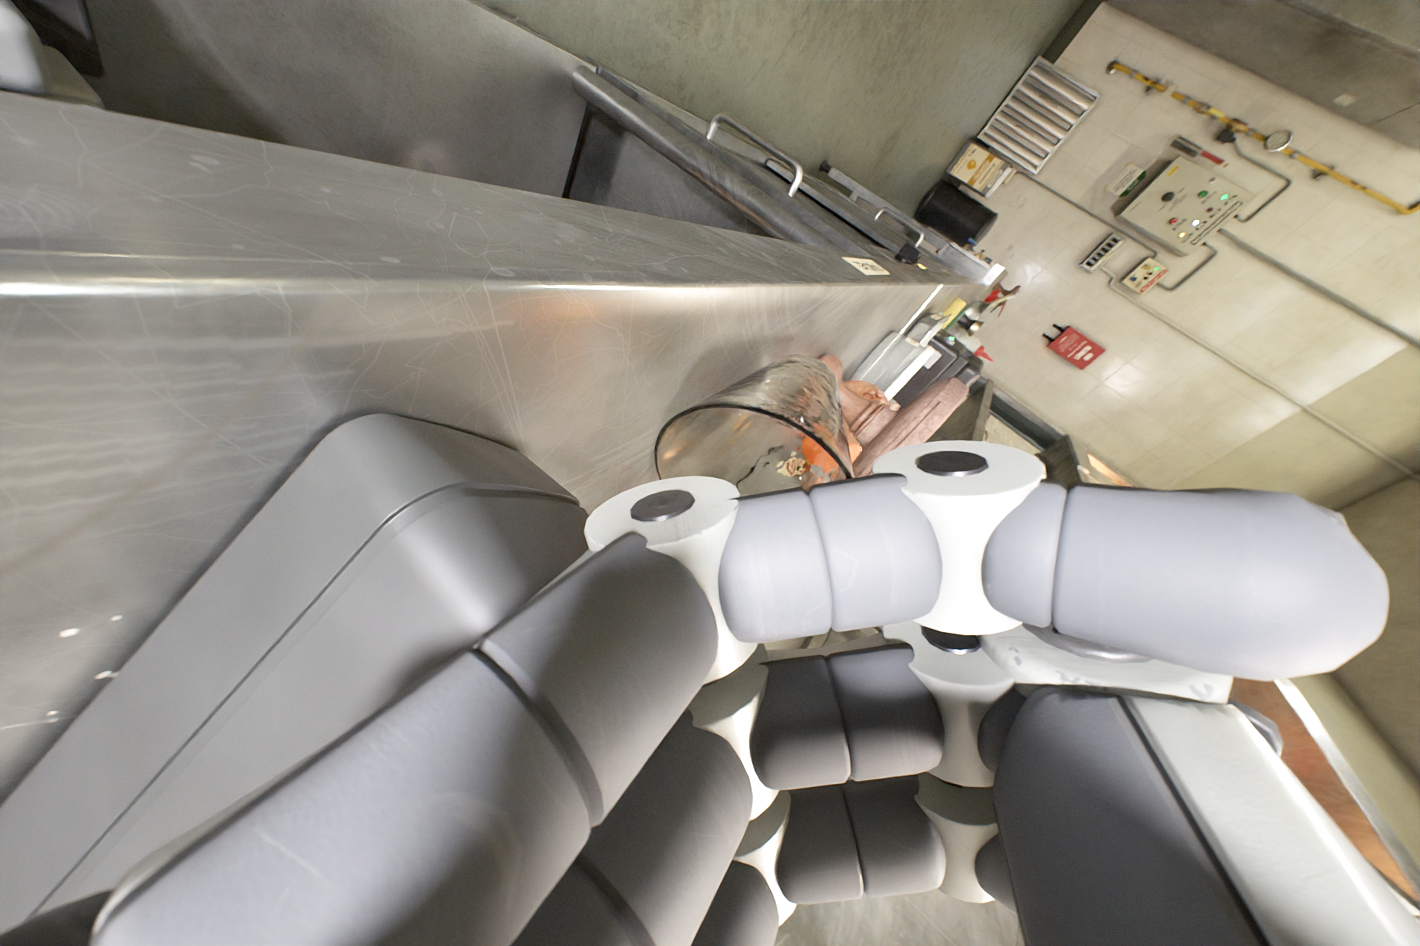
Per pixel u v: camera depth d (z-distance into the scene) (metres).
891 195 2.834
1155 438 3.371
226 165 0.071
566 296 0.099
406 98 0.575
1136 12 2.743
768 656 0.075
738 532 0.059
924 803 0.078
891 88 1.900
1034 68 3.008
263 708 0.072
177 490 0.068
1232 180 2.804
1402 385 2.701
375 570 0.070
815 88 1.528
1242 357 3.011
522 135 0.712
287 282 0.060
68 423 0.053
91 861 0.076
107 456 0.058
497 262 0.089
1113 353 3.349
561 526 0.100
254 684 0.073
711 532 0.057
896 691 0.068
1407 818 1.534
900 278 0.408
